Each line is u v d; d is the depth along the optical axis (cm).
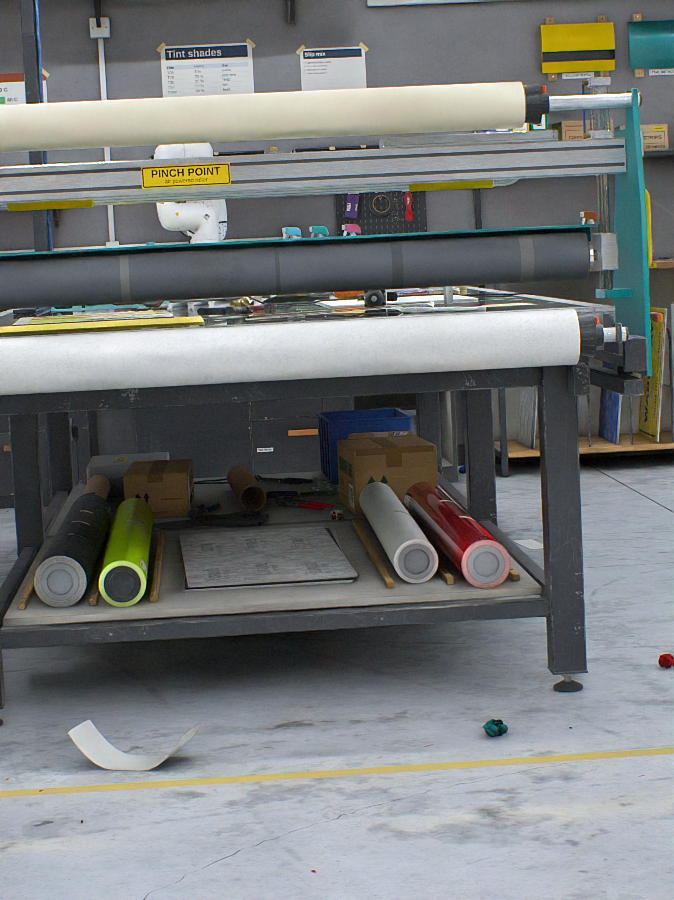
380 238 470.5
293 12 923.8
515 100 449.6
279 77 933.5
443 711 461.6
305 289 461.4
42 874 353.8
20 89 926.5
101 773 421.2
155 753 435.9
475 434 607.8
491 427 607.9
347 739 440.0
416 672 504.6
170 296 459.6
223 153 935.3
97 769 424.6
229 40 930.4
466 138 459.6
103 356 434.4
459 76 938.7
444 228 945.1
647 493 822.3
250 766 421.1
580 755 416.4
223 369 436.8
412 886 337.4
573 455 468.2
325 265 458.9
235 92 932.8
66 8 924.3
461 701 470.6
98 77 928.3
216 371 437.0
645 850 350.4
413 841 362.8
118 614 473.7
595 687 478.0
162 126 445.4
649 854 348.1
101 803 398.1
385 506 558.5
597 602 587.1
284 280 459.0
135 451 946.2
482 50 938.2
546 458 468.0
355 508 621.1
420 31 935.5
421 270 460.5
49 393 461.2
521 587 480.1
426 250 460.9
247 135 448.7
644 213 450.7
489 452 608.6
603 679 486.1
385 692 484.0
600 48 936.8
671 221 951.5
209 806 392.2
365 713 463.4
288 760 424.5
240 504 661.3
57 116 443.9
